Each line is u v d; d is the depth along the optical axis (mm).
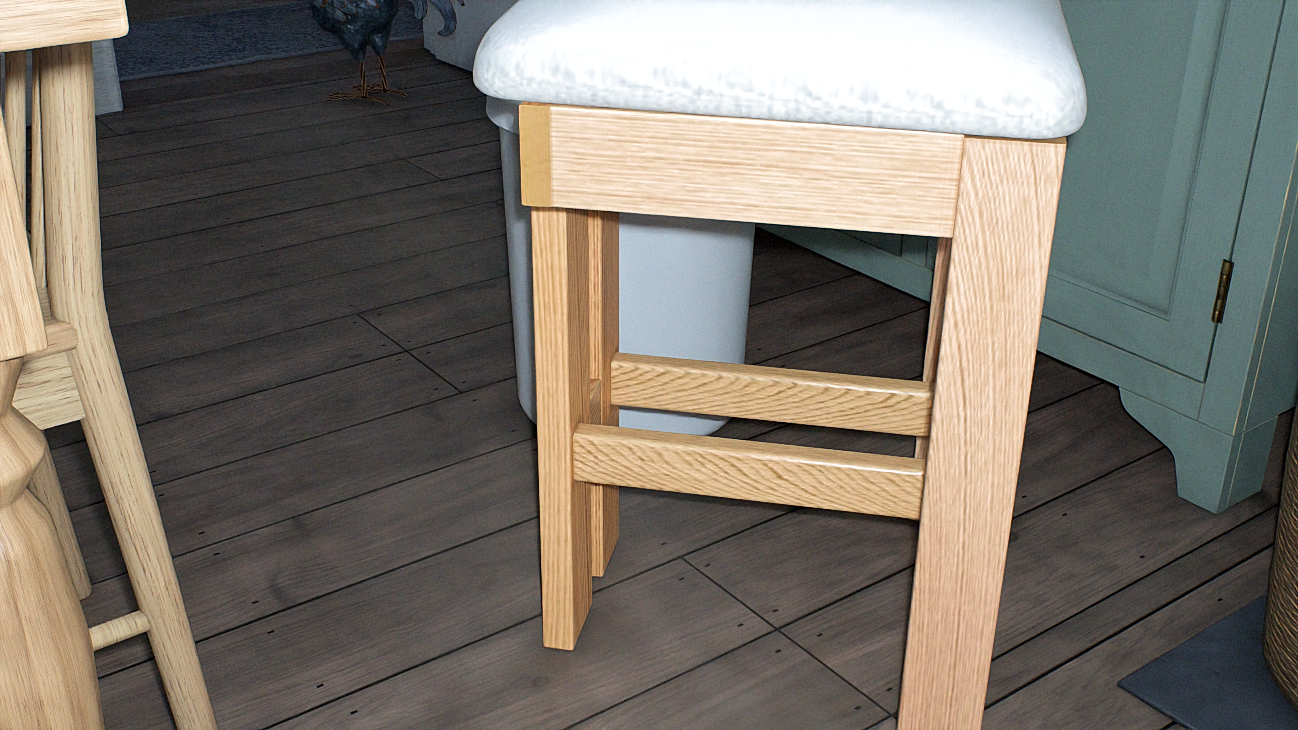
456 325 2010
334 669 1308
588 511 1336
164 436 1708
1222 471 1543
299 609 1392
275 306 2065
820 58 915
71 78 858
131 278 2158
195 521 1536
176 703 1078
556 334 1184
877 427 1345
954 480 1019
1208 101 1444
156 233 2333
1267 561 1483
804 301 2099
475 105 3056
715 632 1364
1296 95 1364
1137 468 1658
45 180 884
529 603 1405
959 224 935
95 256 909
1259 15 1374
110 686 1283
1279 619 1263
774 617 1386
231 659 1320
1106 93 1543
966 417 995
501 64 962
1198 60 1446
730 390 1360
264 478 1620
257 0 4039
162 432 1717
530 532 1522
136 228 2353
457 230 2358
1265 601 1409
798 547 1499
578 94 953
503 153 1600
